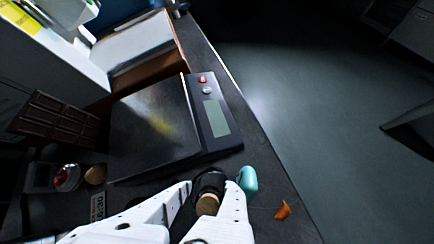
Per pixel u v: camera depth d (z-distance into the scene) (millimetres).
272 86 1286
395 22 1048
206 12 2191
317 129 1033
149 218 55
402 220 689
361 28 1408
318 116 1075
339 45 1356
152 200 71
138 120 245
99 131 272
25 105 165
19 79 189
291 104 1169
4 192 1382
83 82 238
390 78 1082
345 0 1323
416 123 808
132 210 60
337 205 796
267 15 1831
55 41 191
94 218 241
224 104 262
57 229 247
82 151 324
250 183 163
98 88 261
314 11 1695
